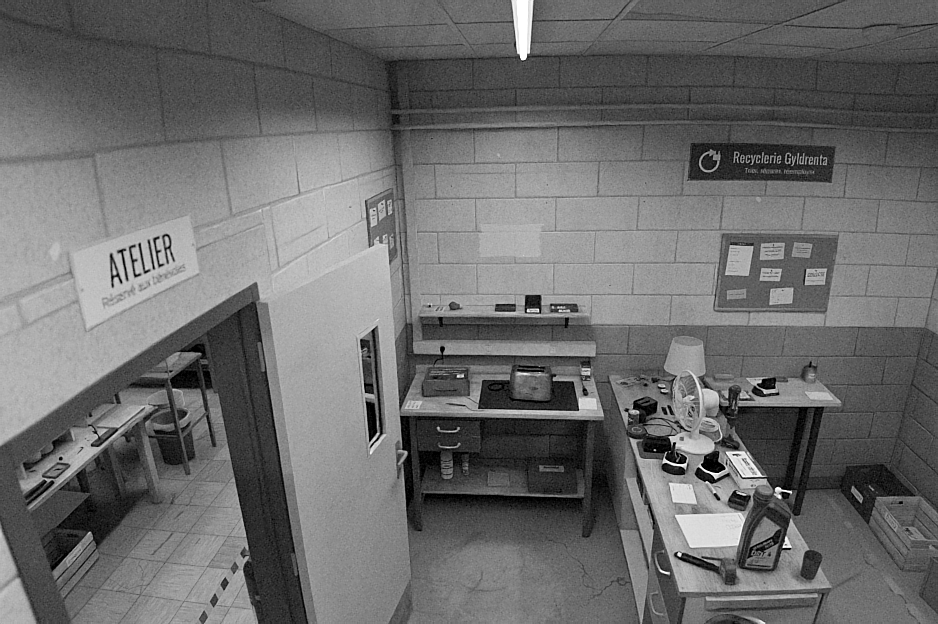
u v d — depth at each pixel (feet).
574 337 12.675
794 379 12.447
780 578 6.966
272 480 6.229
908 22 6.333
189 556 11.786
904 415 12.614
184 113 4.380
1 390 2.721
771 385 11.758
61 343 3.156
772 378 11.709
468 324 12.790
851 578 10.584
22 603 2.842
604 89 10.959
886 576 10.546
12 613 2.797
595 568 11.341
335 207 8.026
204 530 12.602
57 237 3.109
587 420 11.307
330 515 7.060
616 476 12.306
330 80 7.790
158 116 4.039
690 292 12.127
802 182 11.193
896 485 12.410
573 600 10.582
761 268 11.798
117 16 3.486
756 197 11.370
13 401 2.795
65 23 3.079
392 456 8.928
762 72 10.590
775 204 11.385
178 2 4.159
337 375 6.988
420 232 12.183
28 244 2.891
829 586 6.744
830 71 10.440
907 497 11.622
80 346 3.318
